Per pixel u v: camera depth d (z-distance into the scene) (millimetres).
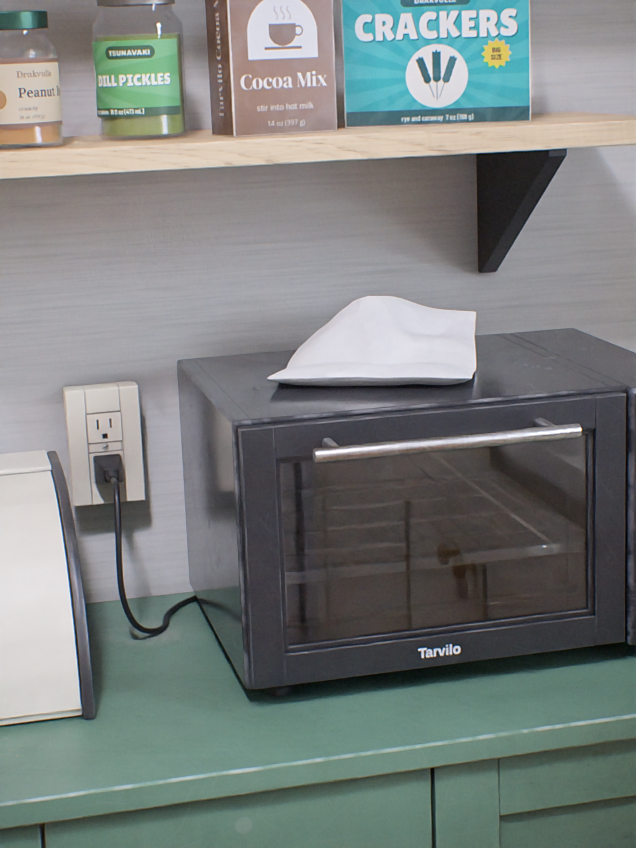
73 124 1556
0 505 1415
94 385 1594
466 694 1384
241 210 1613
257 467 1312
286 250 1632
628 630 1430
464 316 1557
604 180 1698
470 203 1668
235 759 1274
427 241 1666
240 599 1351
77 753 1296
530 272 1700
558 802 1343
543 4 1642
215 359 1583
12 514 1407
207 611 1538
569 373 1451
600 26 1661
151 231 1596
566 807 1355
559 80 1663
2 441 1604
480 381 1431
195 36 1566
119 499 1512
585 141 1438
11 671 1344
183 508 1663
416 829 1316
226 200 1607
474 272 1685
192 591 1677
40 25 1343
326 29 1429
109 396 1580
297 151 1378
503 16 1457
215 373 1513
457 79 1471
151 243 1598
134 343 1615
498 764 1323
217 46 1420
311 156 1382
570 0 1648
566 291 1714
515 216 1567
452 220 1667
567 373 1451
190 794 1249
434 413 1339
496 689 1392
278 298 1641
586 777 1344
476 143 1415
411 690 1397
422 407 1350
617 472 1390
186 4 1558
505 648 1400
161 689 1421
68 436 1579
